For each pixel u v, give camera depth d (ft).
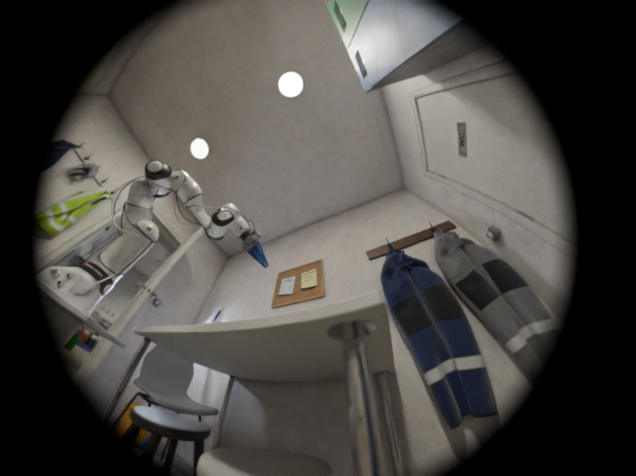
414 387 1.602
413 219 4.303
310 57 3.461
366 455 0.319
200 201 2.321
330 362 1.331
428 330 1.884
